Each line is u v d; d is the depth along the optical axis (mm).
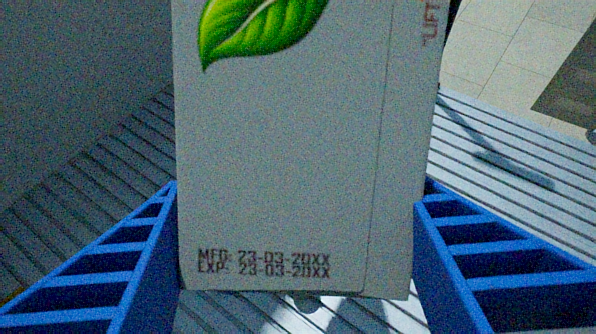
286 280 108
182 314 651
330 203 102
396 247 105
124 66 871
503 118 900
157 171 840
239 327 646
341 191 101
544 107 1852
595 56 1566
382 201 102
